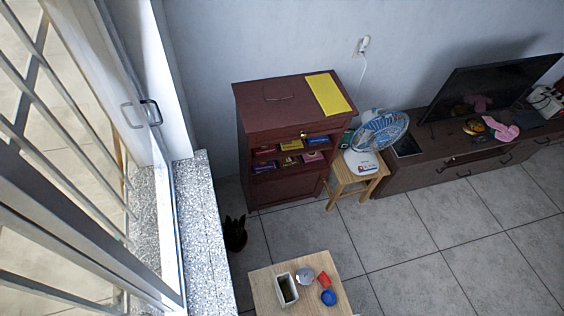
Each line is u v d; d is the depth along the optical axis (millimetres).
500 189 2345
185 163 1070
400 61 1654
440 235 2083
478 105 1824
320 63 1495
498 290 1897
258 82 1448
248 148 1416
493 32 1677
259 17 1198
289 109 1360
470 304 1836
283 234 2001
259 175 1721
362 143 1594
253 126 1285
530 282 1942
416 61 1692
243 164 1757
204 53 1260
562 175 2473
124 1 602
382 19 1381
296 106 1374
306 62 1464
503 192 2331
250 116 1317
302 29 1302
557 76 2313
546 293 1909
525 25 1707
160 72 760
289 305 1079
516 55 1925
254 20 1202
